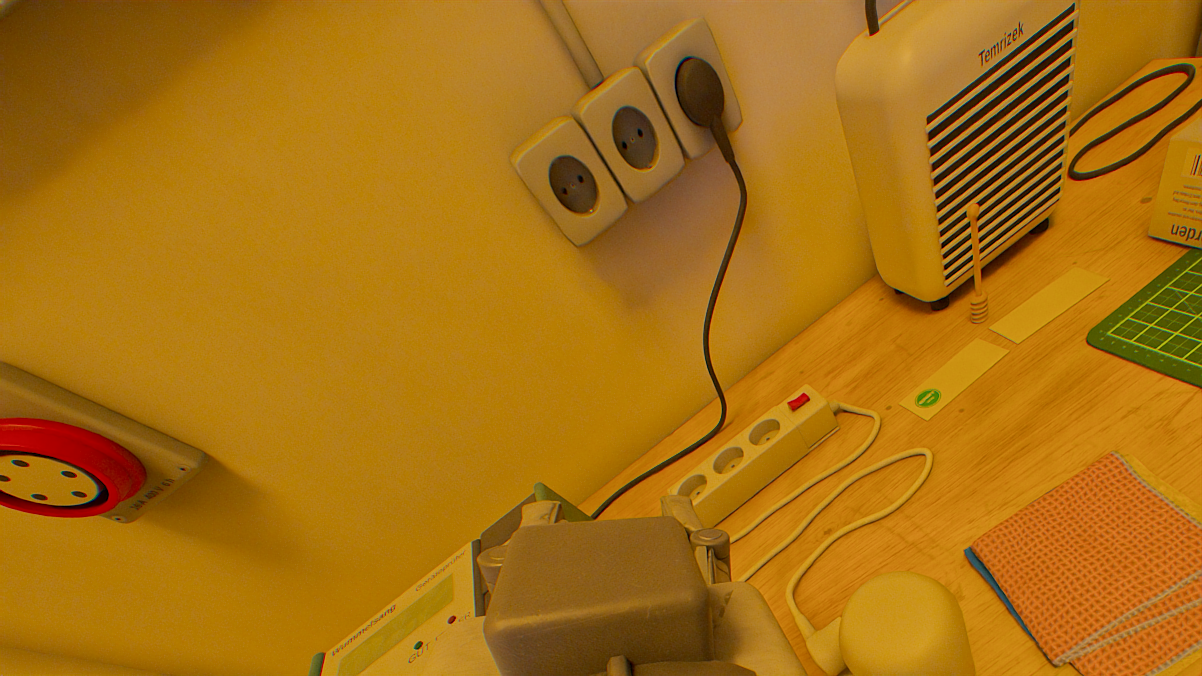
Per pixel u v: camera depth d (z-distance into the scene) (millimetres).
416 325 420
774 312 584
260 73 301
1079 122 602
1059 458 379
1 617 405
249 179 325
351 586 537
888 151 403
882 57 358
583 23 356
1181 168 400
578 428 553
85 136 285
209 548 448
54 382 339
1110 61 597
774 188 495
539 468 560
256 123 312
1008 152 431
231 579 473
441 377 454
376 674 406
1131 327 412
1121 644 283
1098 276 461
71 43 266
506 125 370
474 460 517
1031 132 428
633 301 496
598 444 579
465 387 469
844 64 392
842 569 405
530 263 432
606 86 358
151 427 377
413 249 388
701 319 544
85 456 335
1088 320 439
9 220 290
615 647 67
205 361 369
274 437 420
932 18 348
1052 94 416
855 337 566
